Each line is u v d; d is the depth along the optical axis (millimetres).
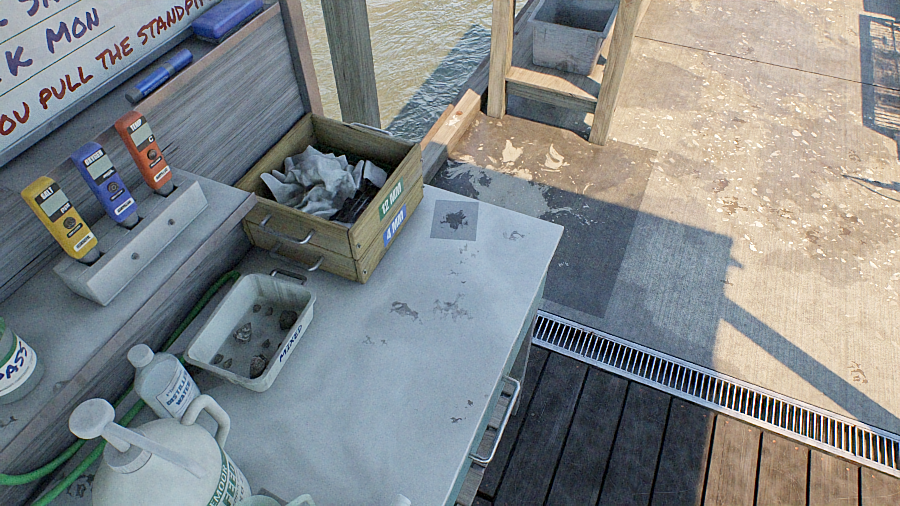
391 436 949
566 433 1944
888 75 3240
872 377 2010
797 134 2897
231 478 794
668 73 3262
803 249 2397
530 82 2766
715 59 3356
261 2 942
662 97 3110
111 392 995
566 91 2716
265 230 1063
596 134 2809
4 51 662
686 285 2276
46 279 786
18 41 673
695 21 3648
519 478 1788
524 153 2809
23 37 676
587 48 2685
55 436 913
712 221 2504
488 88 2882
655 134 2901
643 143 2855
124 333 735
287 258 1118
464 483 1514
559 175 2703
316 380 1016
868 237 2439
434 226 1259
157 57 854
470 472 1533
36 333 729
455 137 2801
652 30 3577
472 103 2929
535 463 1818
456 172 2718
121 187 742
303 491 892
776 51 3410
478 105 2982
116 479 679
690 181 2672
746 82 3200
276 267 1185
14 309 754
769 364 2045
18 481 845
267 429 957
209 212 869
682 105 3061
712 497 1748
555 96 2779
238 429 958
